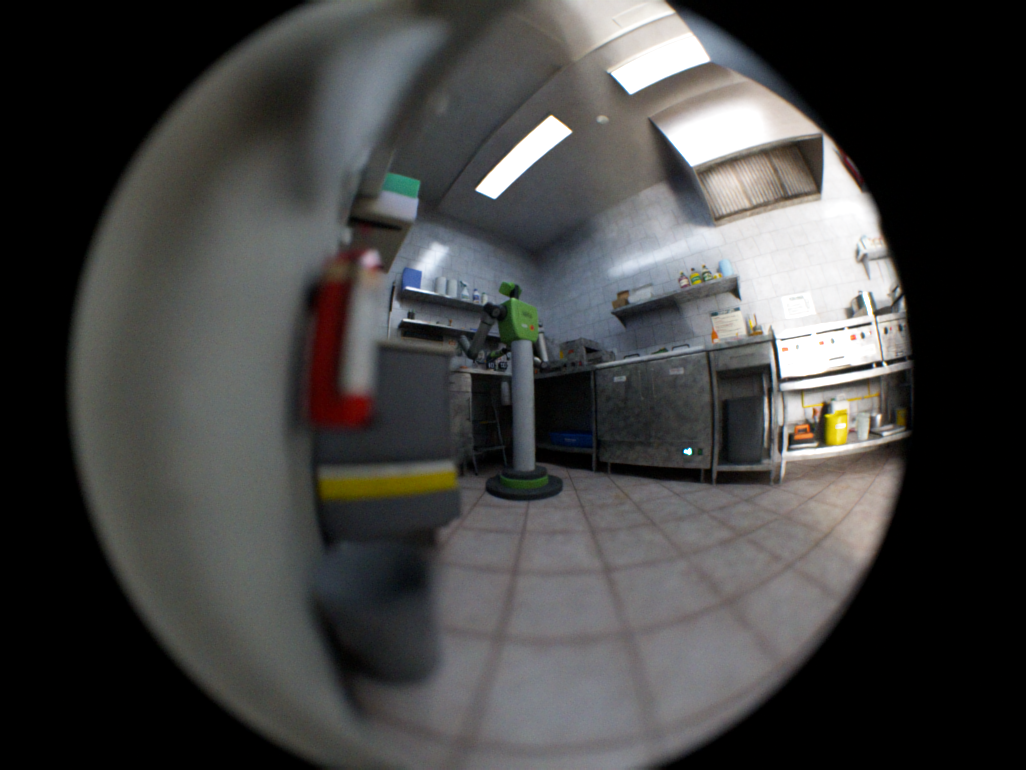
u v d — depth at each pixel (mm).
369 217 835
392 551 399
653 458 1432
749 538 423
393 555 397
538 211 2582
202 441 54
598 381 1838
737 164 728
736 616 169
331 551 323
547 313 3280
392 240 1026
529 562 705
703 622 219
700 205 1399
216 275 55
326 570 286
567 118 1217
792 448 630
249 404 173
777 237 801
